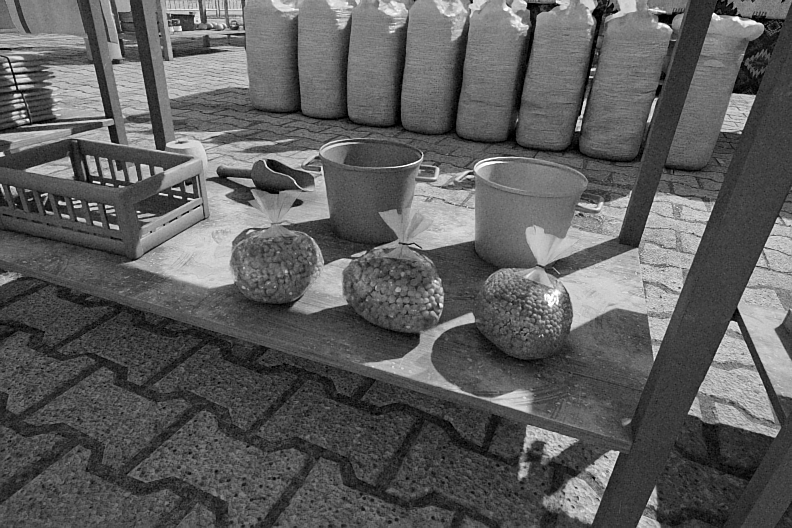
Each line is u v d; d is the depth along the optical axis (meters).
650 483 0.537
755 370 0.995
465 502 0.698
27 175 0.792
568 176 0.873
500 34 2.194
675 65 0.809
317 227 0.956
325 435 0.788
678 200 1.860
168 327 1.012
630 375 0.621
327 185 0.886
